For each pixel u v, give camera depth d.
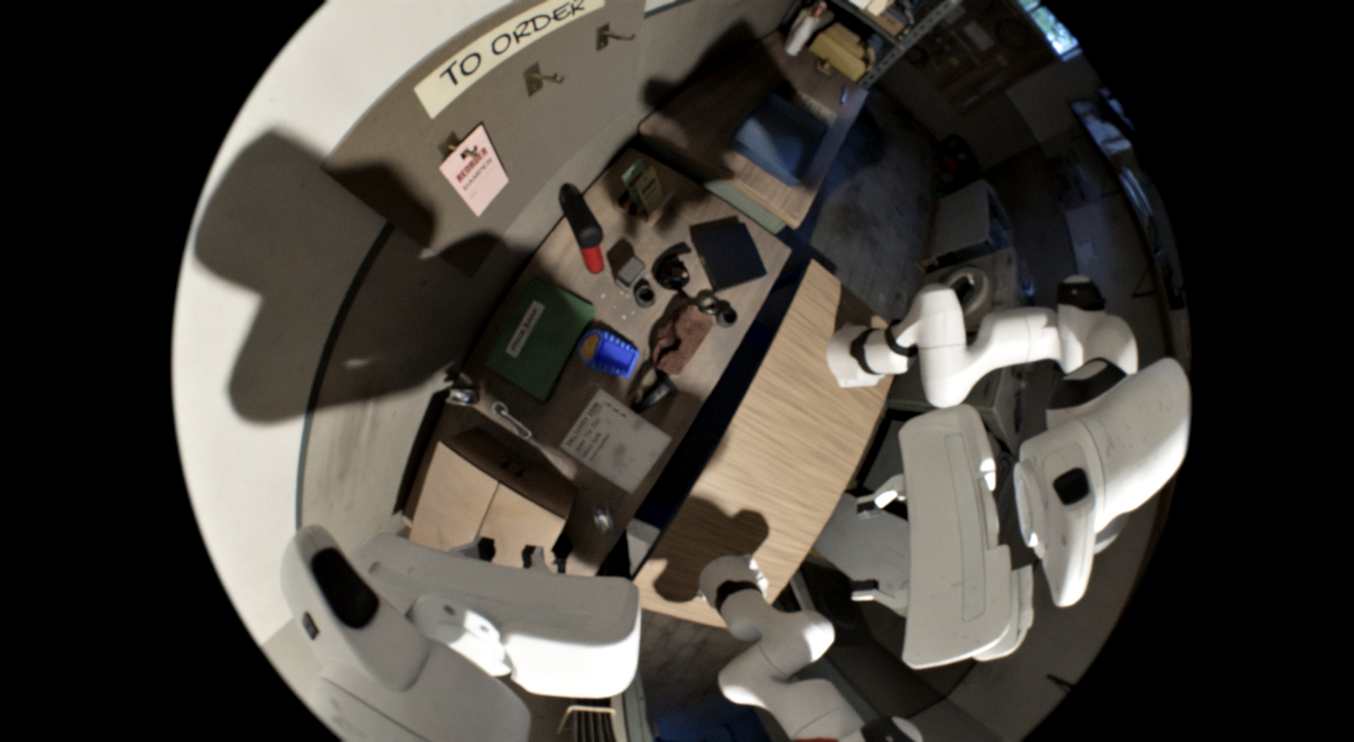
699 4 0.329
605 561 0.955
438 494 0.394
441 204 0.258
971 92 1.368
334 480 0.244
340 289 0.182
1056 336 0.281
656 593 0.694
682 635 1.471
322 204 0.112
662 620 1.452
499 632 0.095
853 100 0.747
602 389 0.615
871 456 1.725
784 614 0.471
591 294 0.616
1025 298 1.097
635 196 0.588
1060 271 1.029
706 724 1.464
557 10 0.161
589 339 0.597
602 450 0.609
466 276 0.402
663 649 1.442
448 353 0.490
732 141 0.595
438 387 0.507
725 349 0.669
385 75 0.087
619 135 0.573
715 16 0.405
